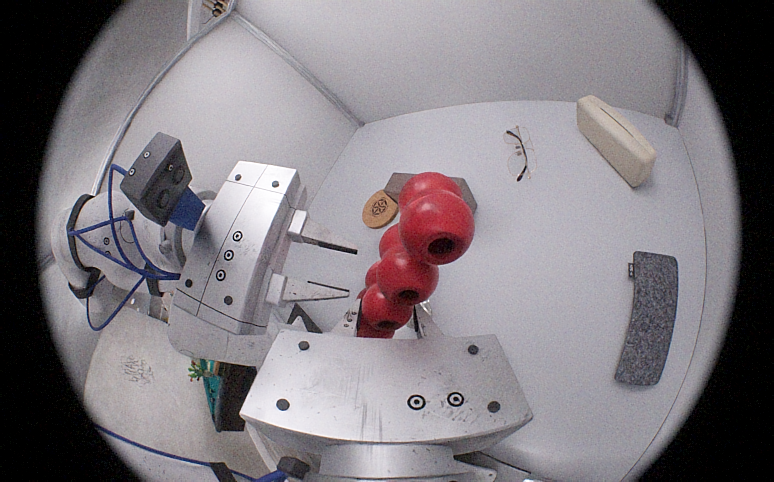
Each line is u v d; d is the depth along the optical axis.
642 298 0.118
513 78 0.325
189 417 0.993
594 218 0.209
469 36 0.281
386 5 0.268
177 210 0.096
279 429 0.053
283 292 0.133
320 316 0.442
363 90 0.571
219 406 0.748
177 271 0.140
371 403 0.072
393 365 0.093
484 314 0.260
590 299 0.178
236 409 0.834
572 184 0.246
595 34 0.119
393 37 0.351
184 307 0.092
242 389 1.018
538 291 0.228
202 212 0.116
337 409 0.067
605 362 0.129
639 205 0.160
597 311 0.166
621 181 0.189
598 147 0.217
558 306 0.203
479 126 0.407
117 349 0.779
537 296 0.226
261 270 0.127
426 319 0.153
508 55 0.280
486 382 0.080
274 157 0.577
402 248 0.132
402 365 0.093
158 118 0.280
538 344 0.199
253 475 0.796
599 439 0.072
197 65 0.305
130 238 0.109
